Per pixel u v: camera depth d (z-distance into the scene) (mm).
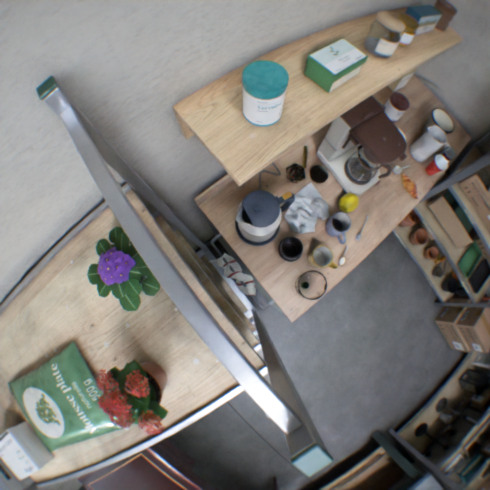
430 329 1808
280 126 524
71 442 454
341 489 1320
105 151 431
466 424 1350
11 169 350
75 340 550
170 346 550
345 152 1078
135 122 505
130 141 545
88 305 566
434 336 1795
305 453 178
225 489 1581
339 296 1880
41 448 458
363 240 1045
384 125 808
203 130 525
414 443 1497
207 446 1673
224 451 1664
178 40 388
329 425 1692
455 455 918
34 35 204
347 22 598
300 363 1796
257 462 1639
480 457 800
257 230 866
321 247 970
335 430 1681
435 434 1496
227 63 524
